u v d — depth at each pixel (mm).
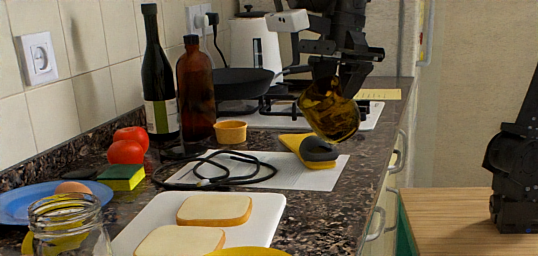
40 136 1105
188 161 1135
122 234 815
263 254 656
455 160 2776
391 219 2010
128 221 889
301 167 1096
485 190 1400
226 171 1073
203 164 1134
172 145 1268
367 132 1310
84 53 1219
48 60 1092
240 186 1014
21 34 1034
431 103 2694
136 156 1092
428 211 1294
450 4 2504
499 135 1141
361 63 853
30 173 1058
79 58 1204
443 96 2668
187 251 730
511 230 1171
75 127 1209
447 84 2642
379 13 1900
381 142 1233
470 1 2481
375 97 1645
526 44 2496
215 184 1006
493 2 2461
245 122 1286
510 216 1159
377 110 1471
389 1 1878
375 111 1462
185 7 1667
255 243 773
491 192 1386
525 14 2451
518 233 1173
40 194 974
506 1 2448
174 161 1161
